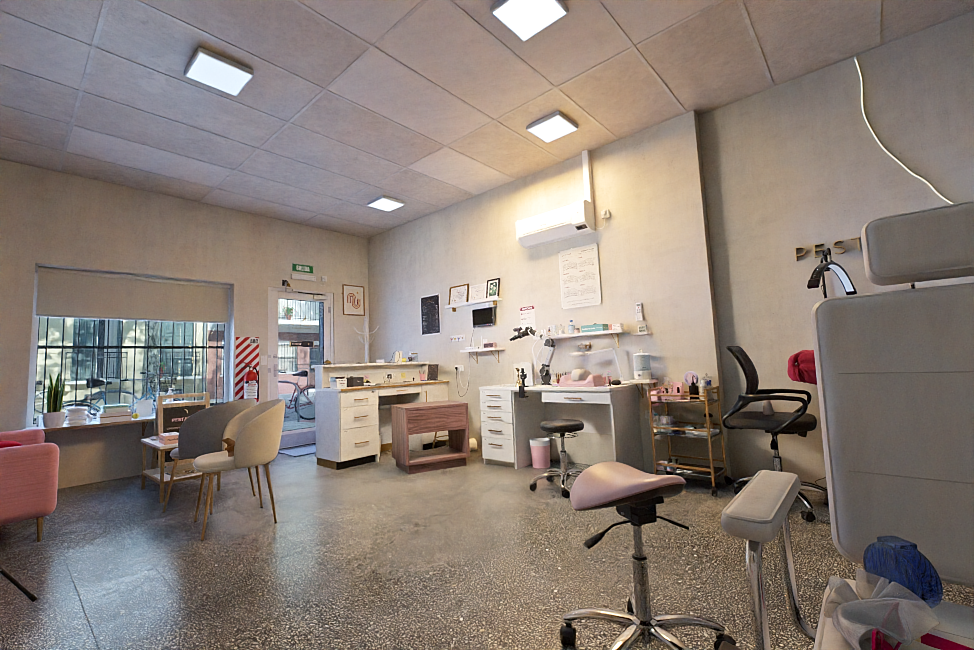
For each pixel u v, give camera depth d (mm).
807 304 3139
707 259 3496
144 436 4516
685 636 1532
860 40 2877
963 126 2661
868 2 2564
